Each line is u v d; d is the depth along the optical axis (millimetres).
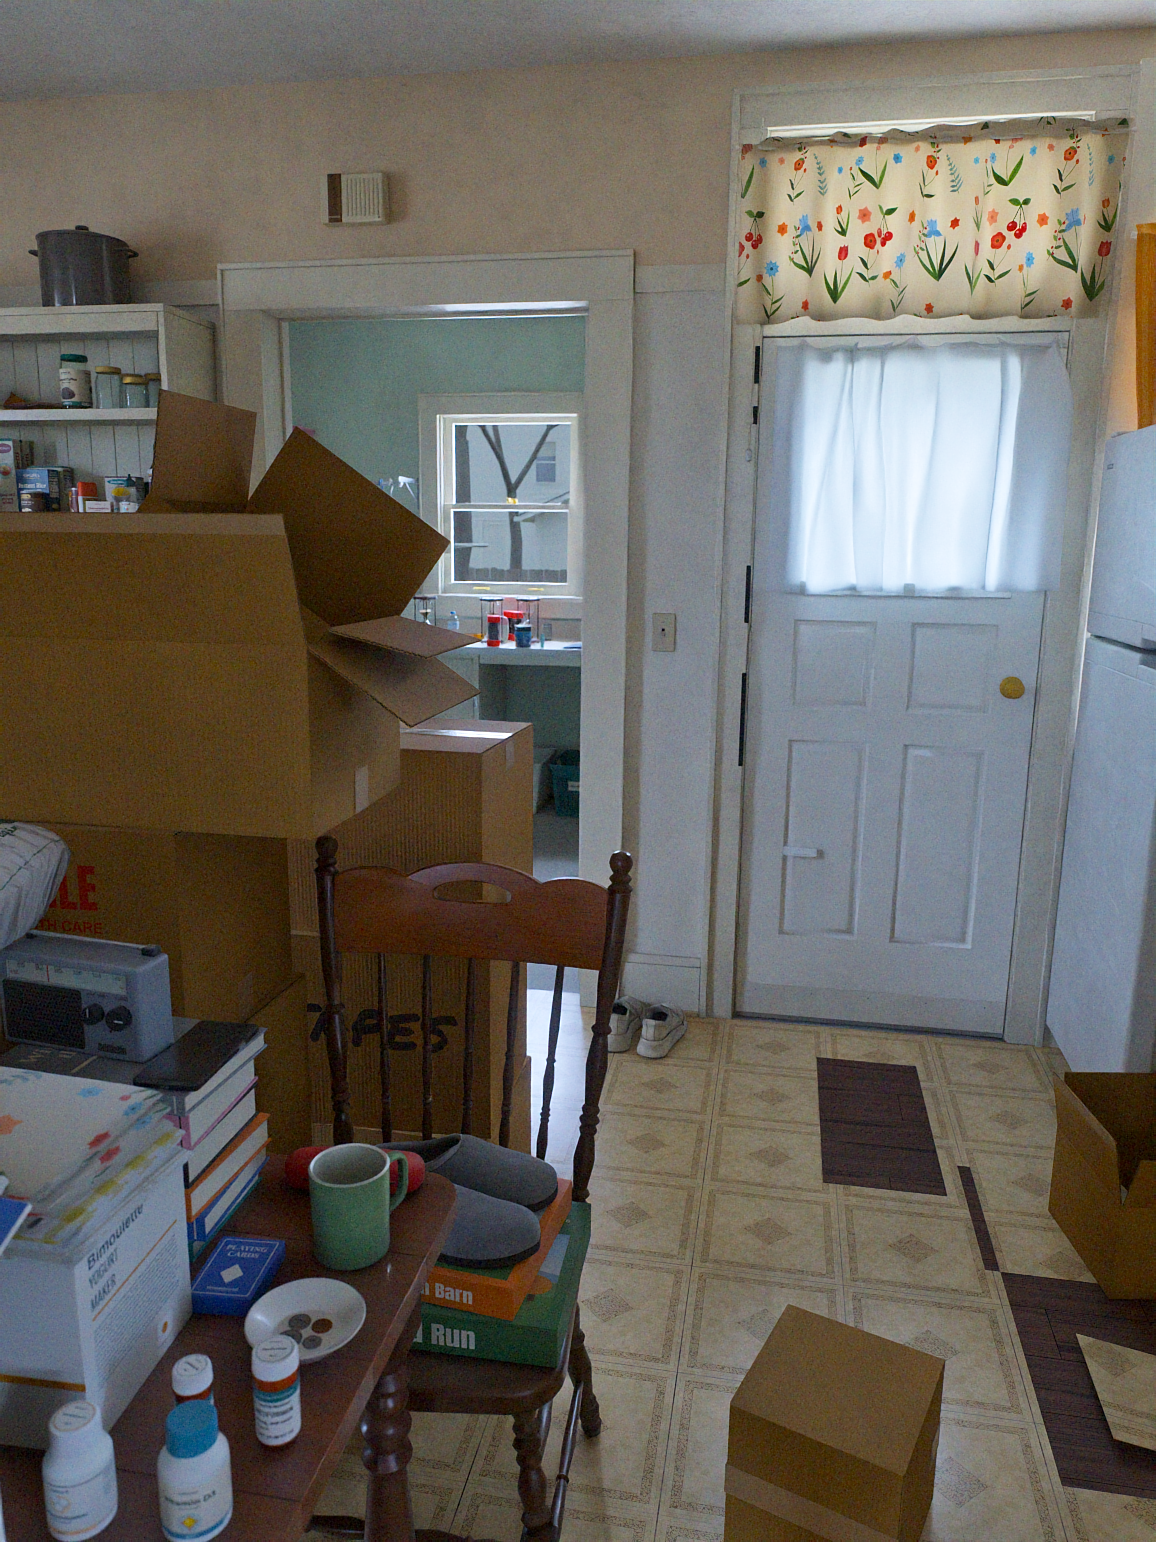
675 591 3270
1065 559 3040
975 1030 3359
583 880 1678
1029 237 2863
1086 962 2851
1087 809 2912
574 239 3131
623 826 3438
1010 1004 3308
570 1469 1779
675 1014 3335
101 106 3302
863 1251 2339
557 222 3130
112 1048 1150
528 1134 2300
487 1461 1792
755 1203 2506
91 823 1459
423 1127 1747
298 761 1389
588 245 3127
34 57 3038
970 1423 1882
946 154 2858
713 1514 1699
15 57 3039
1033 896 3232
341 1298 1048
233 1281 1068
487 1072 1943
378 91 3150
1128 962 2516
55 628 1410
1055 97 2831
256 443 3395
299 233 3268
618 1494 1733
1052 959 3256
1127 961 2524
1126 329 2904
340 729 1474
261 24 2830
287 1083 1782
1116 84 2801
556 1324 1369
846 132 2978
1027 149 2809
